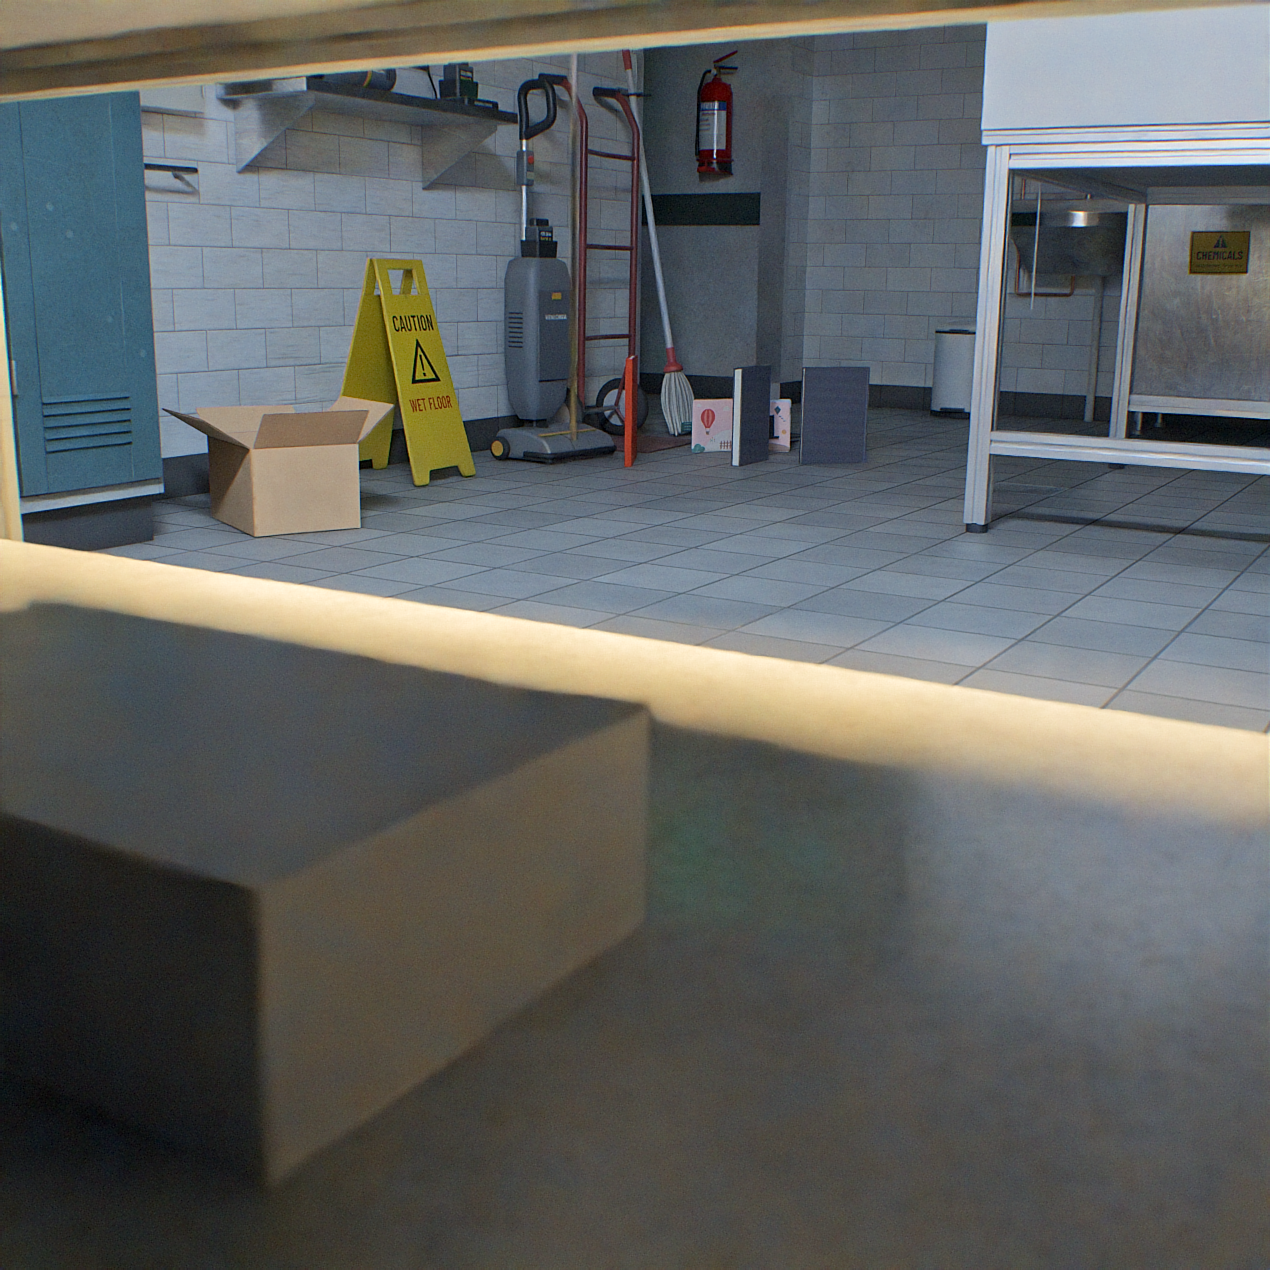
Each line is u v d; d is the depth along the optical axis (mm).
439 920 547
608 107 4922
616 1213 474
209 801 537
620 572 2709
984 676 2024
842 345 6408
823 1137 518
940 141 6001
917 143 6052
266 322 3726
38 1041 539
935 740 972
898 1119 530
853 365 6400
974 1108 537
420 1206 476
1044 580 2688
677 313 6799
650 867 756
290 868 478
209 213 3515
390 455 4209
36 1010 535
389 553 2866
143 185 2779
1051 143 2936
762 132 6153
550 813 605
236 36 1334
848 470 4222
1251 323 5051
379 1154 504
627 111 4741
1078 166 2920
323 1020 496
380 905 515
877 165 6160
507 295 4300
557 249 4783
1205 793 876
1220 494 3850
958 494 3773
